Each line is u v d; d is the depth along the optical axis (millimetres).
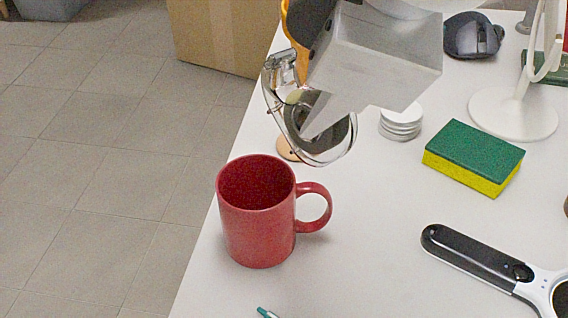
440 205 595
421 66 252
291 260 546
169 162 1756
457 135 634
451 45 803
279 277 531
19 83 2132
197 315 503
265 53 1958
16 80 2149
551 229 564
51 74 2173
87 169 1745
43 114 1974
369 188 618
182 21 2045
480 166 594
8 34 2431
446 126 647
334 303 508
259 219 479
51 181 1709
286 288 522
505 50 826
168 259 1465
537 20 672
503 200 597
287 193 543
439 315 494
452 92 750
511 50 825
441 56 258
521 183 615
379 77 264
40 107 2007
